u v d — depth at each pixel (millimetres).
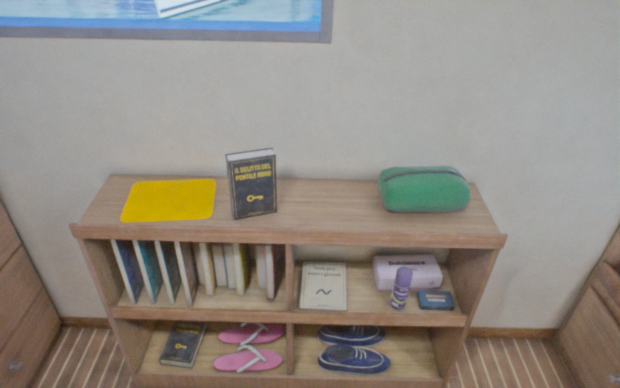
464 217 1229
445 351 1557
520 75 1166
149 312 1355
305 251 1562
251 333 1734
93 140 1301
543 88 1186
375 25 1094
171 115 1250
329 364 1590
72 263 1615
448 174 1204
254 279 1505
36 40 1124
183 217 1198
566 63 1144
